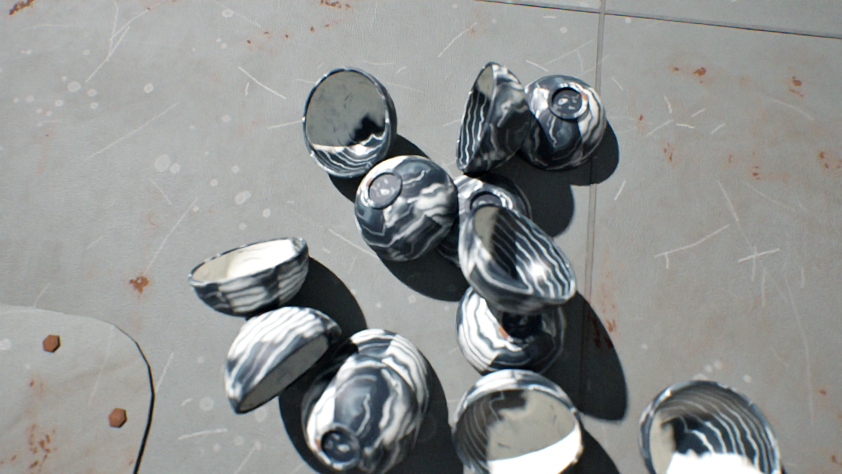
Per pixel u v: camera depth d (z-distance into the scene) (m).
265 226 0.459
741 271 0.438
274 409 0.412
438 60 0.507
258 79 0.505
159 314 0.438
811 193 0.457
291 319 0.351
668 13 0.518
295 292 0.394
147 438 0.408
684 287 0.435
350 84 0.451
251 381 0.326
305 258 0.393
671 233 0.449
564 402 0.338
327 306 0.437
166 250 0.455
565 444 0.372
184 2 0.535
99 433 0.407
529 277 0.395
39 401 0.415
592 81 0.496
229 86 0.504
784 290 0.432
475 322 0.393
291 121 0.490
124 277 0.448
